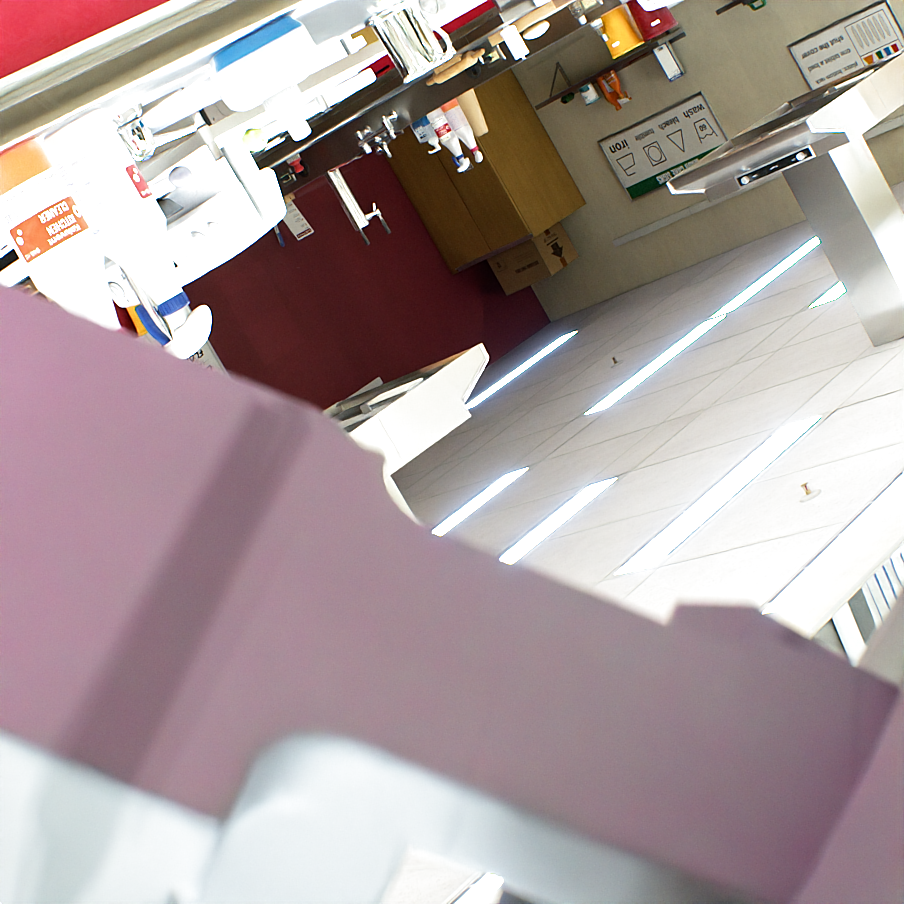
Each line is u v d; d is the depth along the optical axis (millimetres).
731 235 12584
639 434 8707
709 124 12246
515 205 12873
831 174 7544
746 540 6243
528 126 13096
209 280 12395
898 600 89
